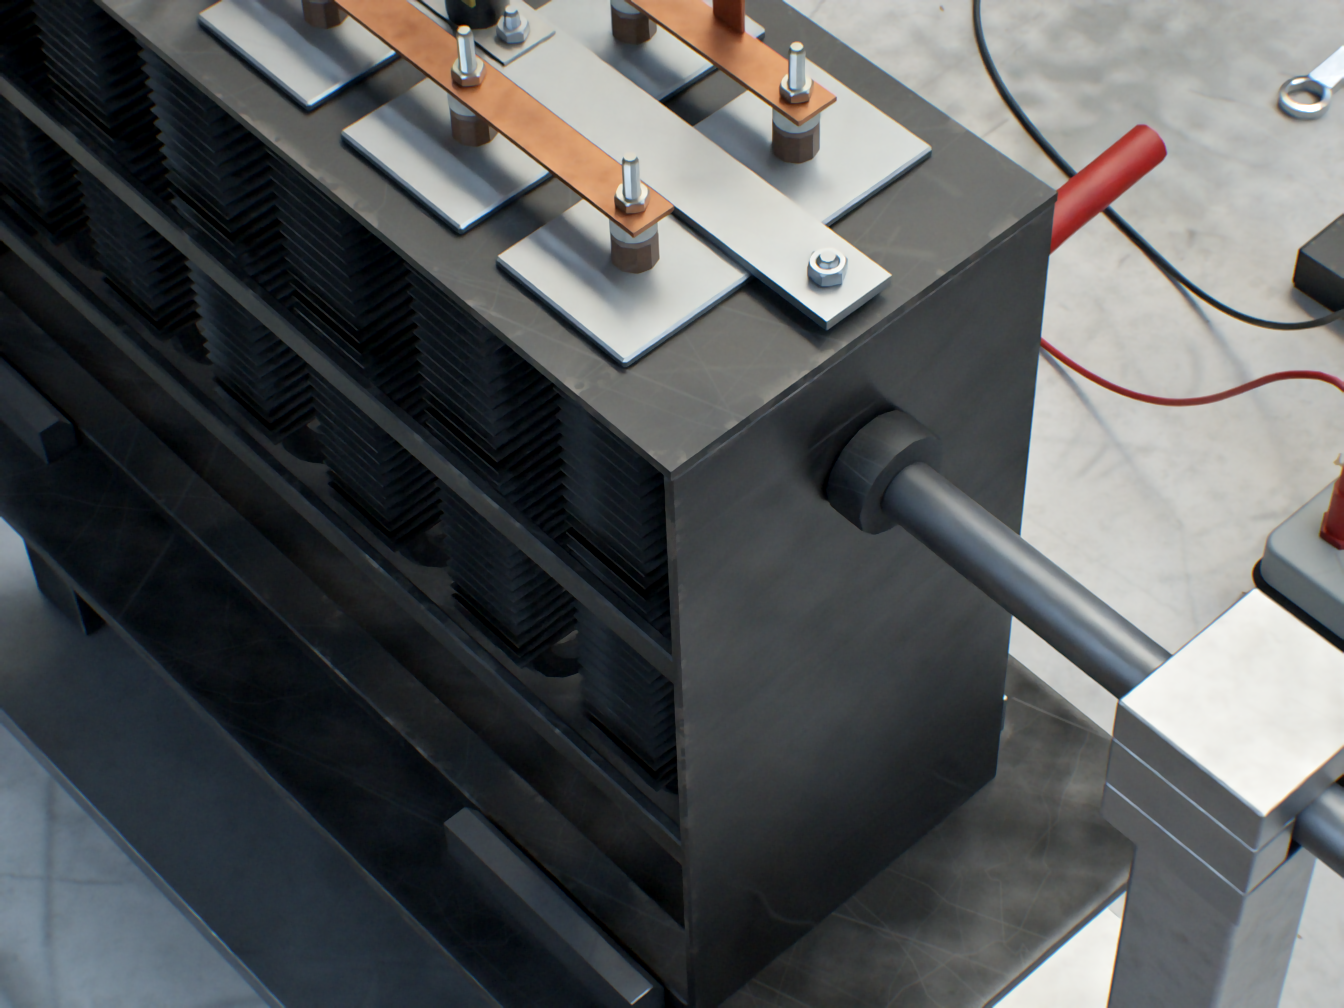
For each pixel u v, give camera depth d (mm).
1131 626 653
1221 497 1095
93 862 1008
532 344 656
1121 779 638
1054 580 659
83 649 1050
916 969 828
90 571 925
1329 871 993
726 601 685
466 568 817
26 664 1047
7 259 1010
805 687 742
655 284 663
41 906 998
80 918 995
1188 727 616
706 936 789
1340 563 1030
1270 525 1086
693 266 666
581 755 775
